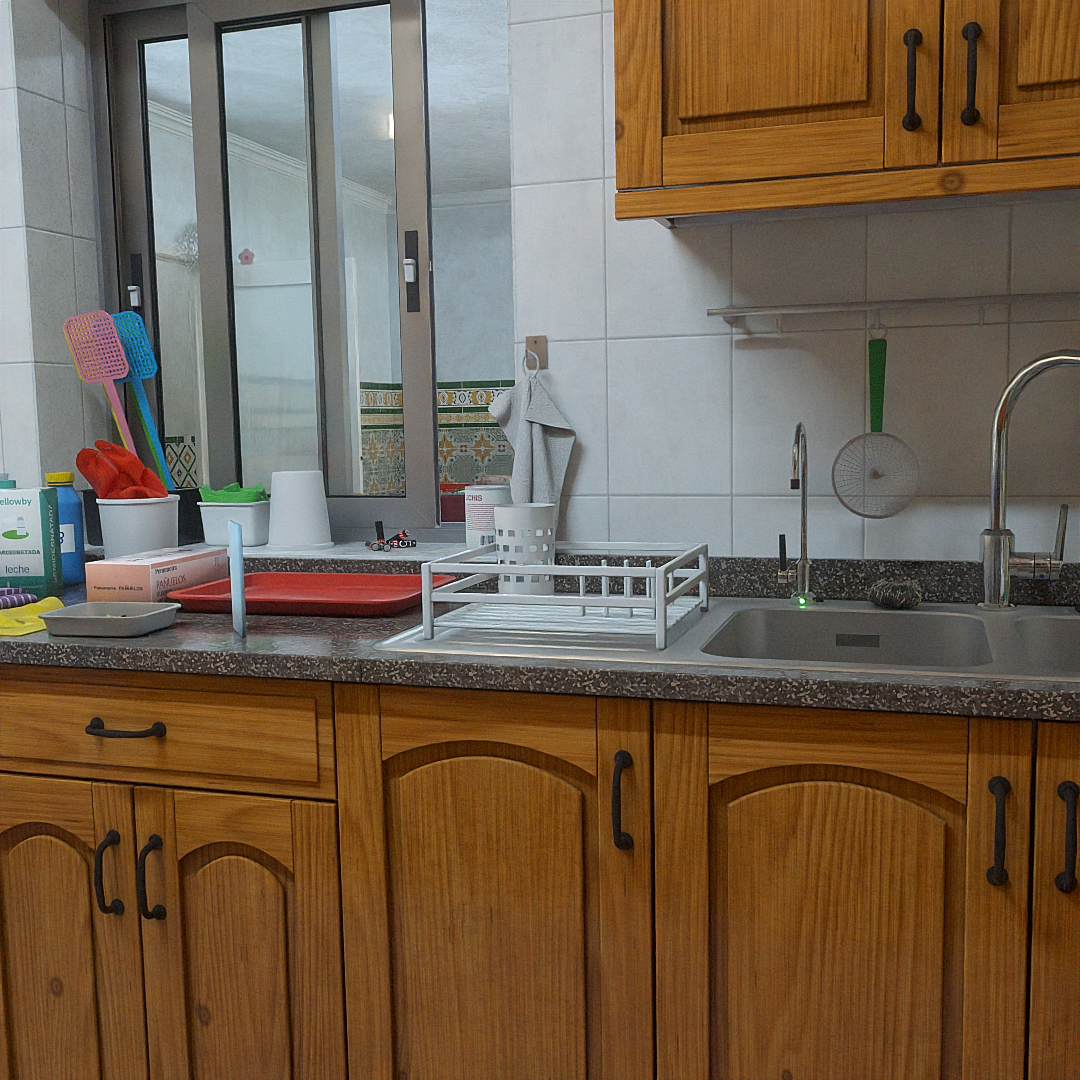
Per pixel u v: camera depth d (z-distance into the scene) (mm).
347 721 1458
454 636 1574
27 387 2253
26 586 1955
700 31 1487
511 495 1919
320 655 1443
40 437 2262
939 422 1760
